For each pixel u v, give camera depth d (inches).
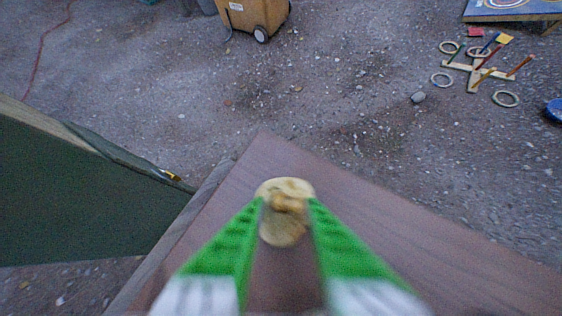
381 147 46.43
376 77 55.60
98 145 15.42
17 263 12.32
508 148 42.87
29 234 12.17
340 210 6.73
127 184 16.44
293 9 74.14
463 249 5.85
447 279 5.59
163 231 23.39
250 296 5.99
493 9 56.41
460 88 50.66
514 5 54.72
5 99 12.37
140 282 7.79
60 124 15.67
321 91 55.88
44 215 12.40
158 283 6.44
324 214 4.98
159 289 6.36
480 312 5.21
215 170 9.50
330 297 2.85
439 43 58.11
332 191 7.04
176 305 2.38
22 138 10.07
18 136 9.92
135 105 62.41
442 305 5.37
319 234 3.90
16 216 11.25
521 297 5.24
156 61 70.73
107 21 87.11
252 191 7.39
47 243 13.26
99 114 62.71
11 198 10.73
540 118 44.85
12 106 11.82
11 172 10.28
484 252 5.75
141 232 20.35
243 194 7.39
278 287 6.00
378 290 2.57
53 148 11.30
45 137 10.80
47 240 13.18
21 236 11.87
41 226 12.53
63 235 13.91
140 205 18.63
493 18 56.15
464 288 5.46
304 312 5.66
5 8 106.03
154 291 6.36
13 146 9.93
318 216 4.70
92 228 15.54
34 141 10.50
